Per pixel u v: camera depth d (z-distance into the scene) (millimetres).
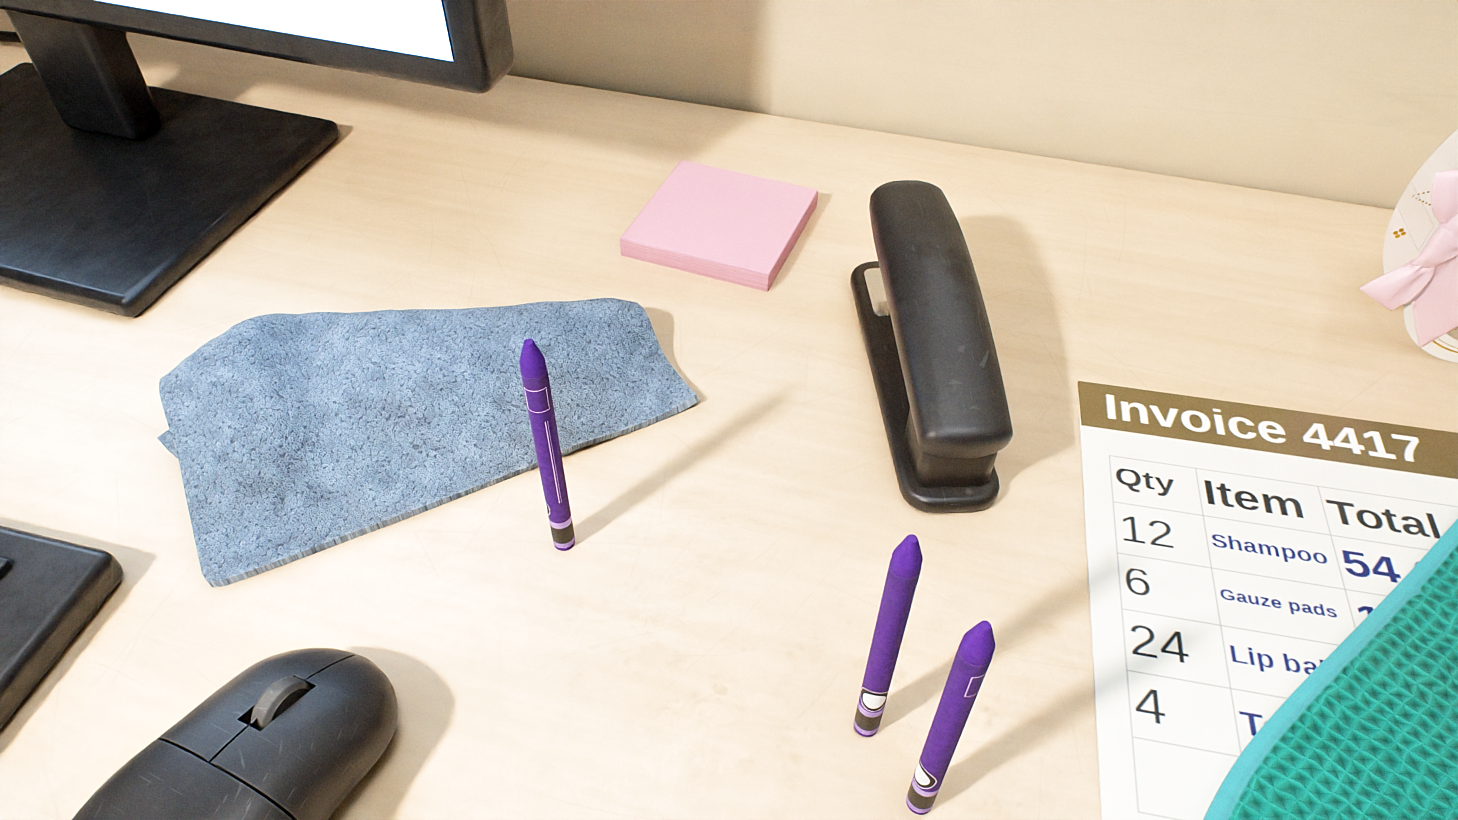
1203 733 317
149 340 448
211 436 381
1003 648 339
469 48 391
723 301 465
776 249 476
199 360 395
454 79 403
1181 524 374
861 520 377
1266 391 423
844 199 521
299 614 349
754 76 572
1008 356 439
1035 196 523
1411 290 409
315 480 382
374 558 366
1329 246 493
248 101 592
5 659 319
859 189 528
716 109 585
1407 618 342
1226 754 312
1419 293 413
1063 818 299
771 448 402
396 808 302
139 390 426
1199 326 452
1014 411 416
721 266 469
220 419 383
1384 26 461
